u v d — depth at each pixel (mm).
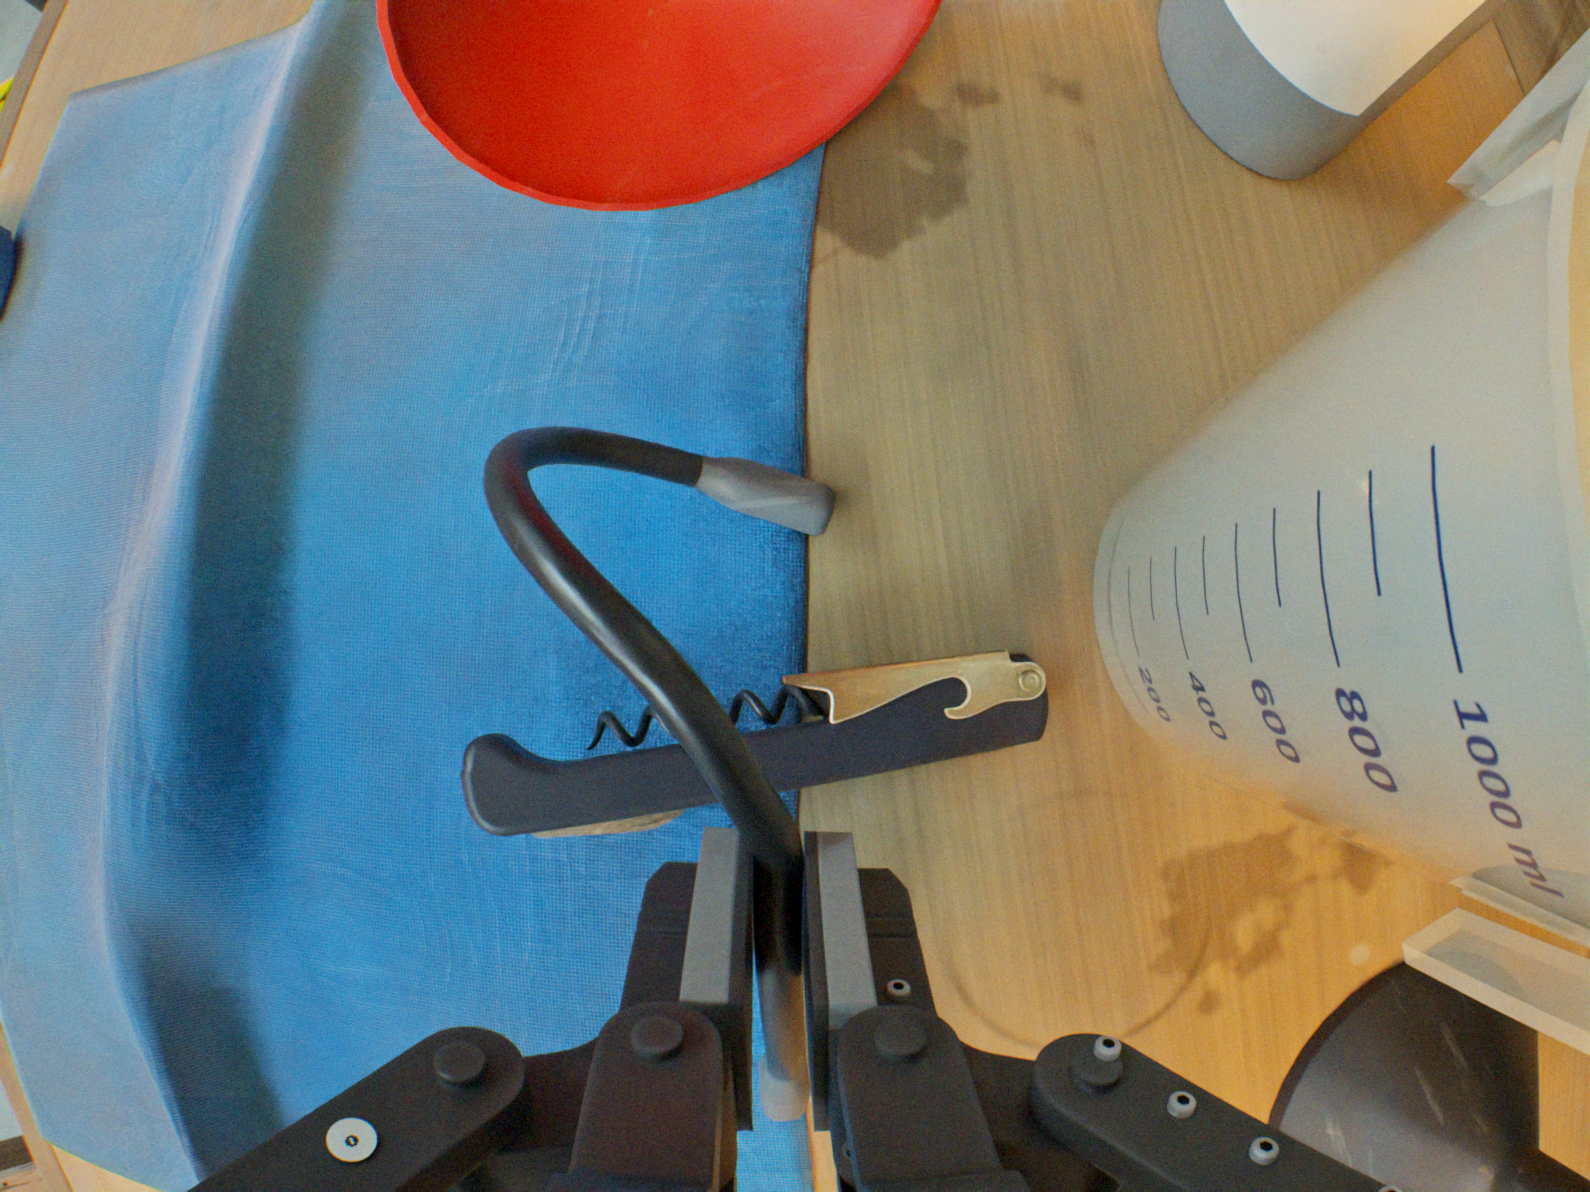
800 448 180
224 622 126
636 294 172
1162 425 206
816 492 171
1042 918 186
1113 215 208
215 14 134
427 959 143
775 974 105
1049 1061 74
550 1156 55
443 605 154
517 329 164
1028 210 202
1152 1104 70
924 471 188
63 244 115
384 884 141
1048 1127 70
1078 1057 74
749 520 176
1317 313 223
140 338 129
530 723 158
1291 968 202
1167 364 208
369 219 152
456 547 156
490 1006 145
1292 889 204
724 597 173
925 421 189
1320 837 207
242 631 131
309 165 139
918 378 190
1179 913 195
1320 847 207
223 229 137
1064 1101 69
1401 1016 197
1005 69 204
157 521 121
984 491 192
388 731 147
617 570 167
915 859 179
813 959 84
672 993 79
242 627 131
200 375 121
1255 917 200
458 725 153
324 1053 131
